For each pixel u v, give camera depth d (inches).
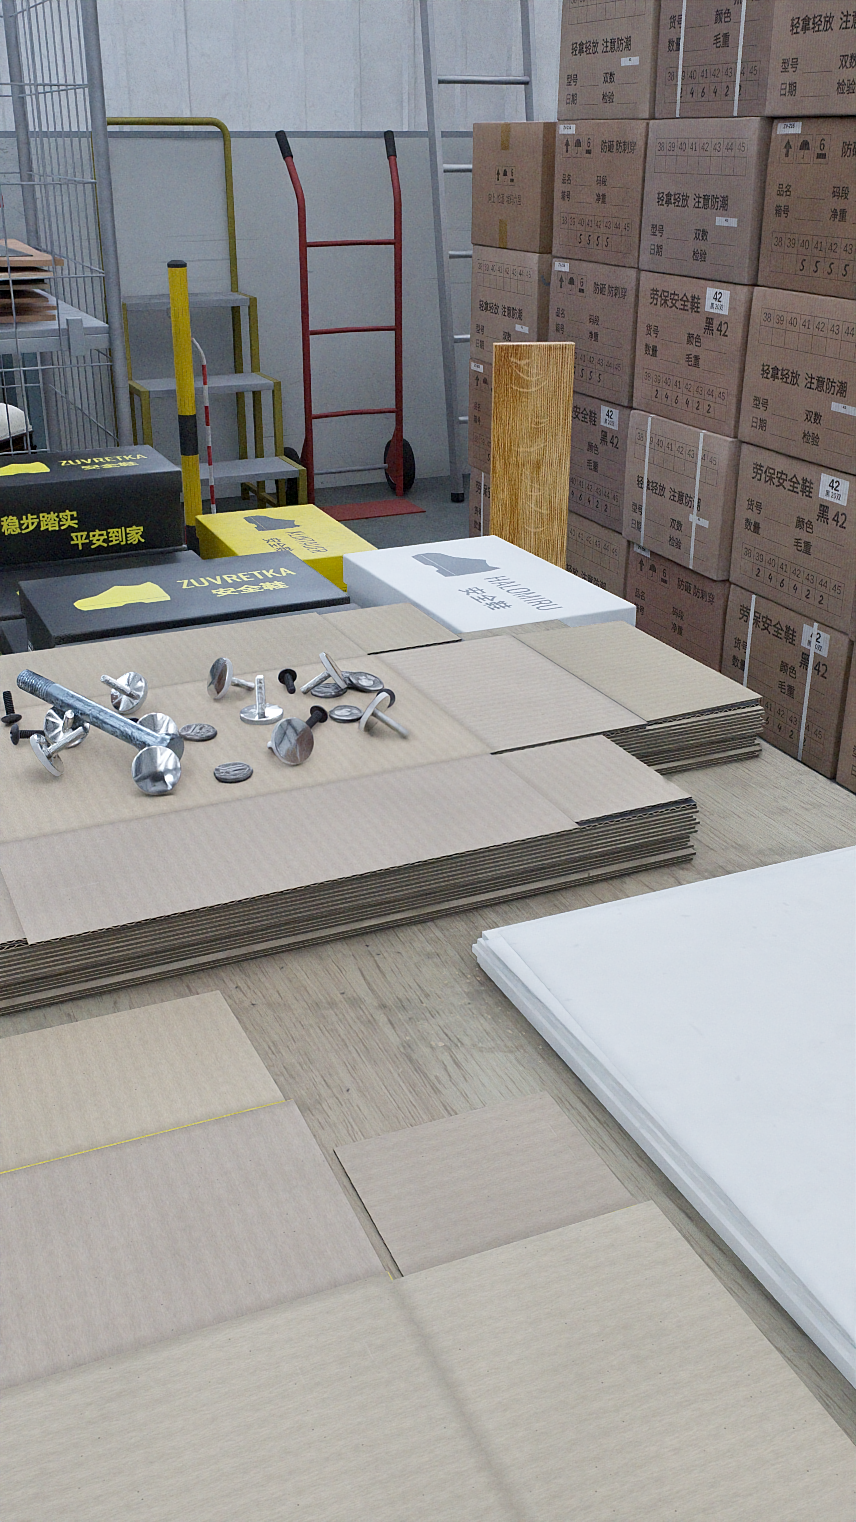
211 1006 28.22
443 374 208.51
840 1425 19.14
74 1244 22.17
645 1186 23.50
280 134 179.58
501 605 59.80
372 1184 23.43
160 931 28.76
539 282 142.75
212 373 194.61
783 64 103.54
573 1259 21.88
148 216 183.56
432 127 186.67
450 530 185.02
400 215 184.99
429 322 204.59
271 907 29.63
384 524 187.89
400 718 38.00
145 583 62.77
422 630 44.75
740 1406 19.35
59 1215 22.77
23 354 162.14
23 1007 28.12
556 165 135.07
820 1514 17.83
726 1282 21.53
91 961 28.31
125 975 28.88
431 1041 27.26
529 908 31.95
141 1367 19.96
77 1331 20.56
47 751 34.28
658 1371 19.90
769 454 113.48
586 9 126.26
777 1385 19.67
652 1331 20.56
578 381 137.82
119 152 179.28
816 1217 21.55
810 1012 26.58
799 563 112.27
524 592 61.50
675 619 130.41
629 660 42.18
